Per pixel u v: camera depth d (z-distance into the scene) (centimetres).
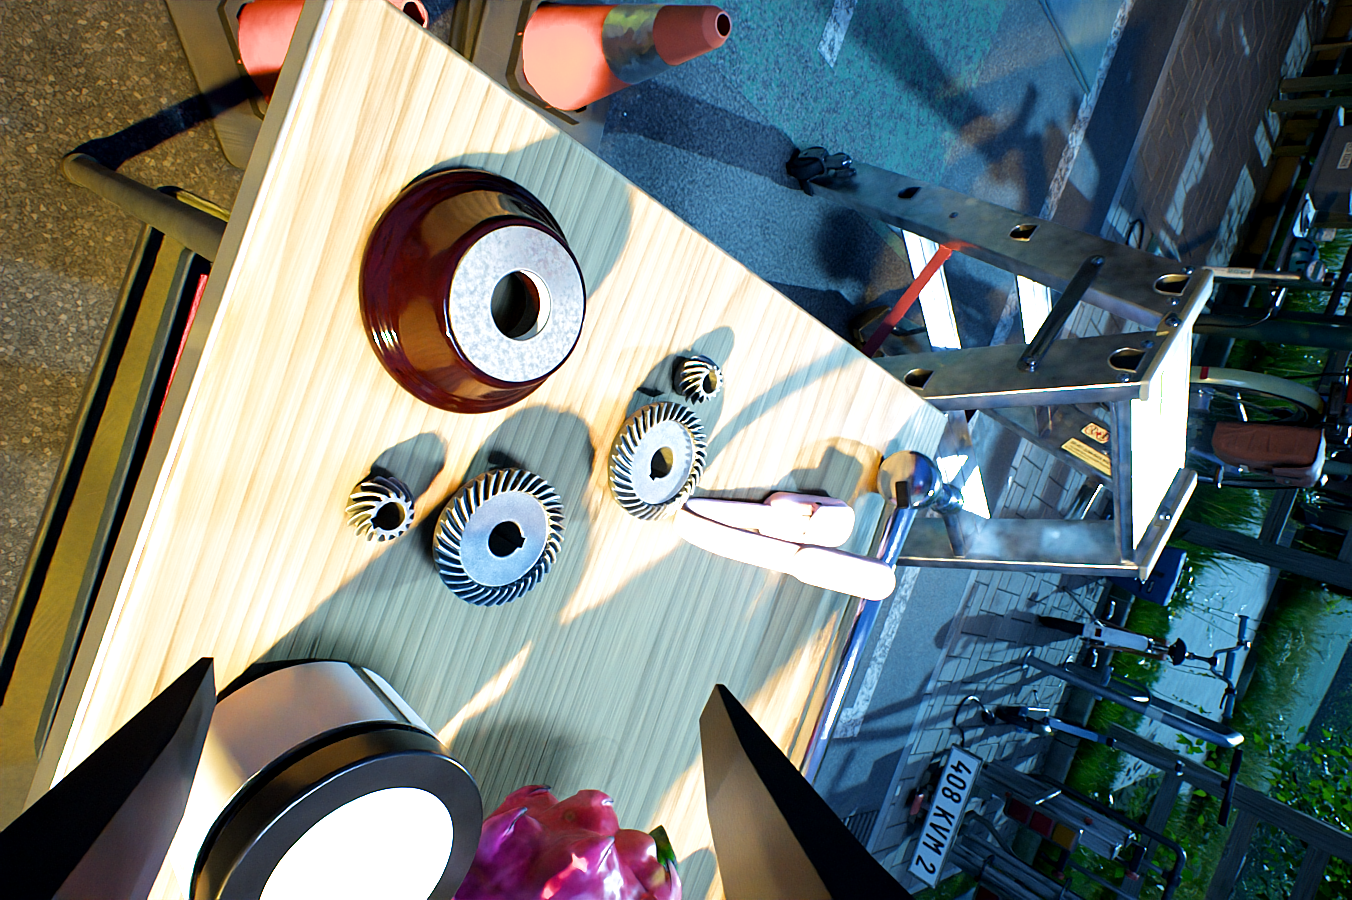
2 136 70.8
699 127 128.3
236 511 23.0
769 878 10.9
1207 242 365.4
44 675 64.6
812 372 41.5
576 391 30.7
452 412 26.4
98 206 77.0
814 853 10.1
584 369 30.6
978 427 240.2
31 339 76.2
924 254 134.7
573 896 26.0
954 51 174.1
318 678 24.6
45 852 7.7
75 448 60.0
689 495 34.0
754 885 11.3
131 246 79.7
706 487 38.0
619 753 39.0
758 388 38.7
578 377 30.5
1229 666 341.7
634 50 82.4
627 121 118.0
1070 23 208.3
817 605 48.9
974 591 277.5
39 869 7.5
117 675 21.9
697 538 32.9
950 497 55.0
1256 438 262.1
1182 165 308.3
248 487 23.0
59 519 62.4
